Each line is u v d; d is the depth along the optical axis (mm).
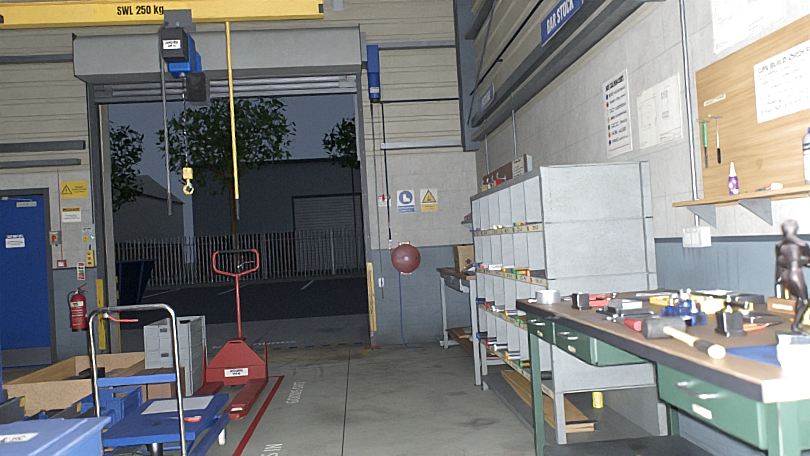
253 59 6877
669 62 2859
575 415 3468
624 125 3350
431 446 3607
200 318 5636
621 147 3403
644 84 3112
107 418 1731
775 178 2152
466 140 7233
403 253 7212
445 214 7446
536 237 3380
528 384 4134
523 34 5201
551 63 4236
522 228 3447
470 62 7260
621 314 2076
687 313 1838
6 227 7256
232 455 3656
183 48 3875
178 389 3057
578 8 3674
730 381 1248
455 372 5590
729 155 2407
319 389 5236
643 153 3166
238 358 5441
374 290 7363
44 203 7122
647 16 3041
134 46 6790
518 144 5526
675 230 2892
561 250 3071
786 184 2099
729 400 1310
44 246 7281
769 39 2142
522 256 3687
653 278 3083
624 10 3206
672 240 2924
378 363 6230
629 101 3290
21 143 7053
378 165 7405
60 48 7190
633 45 3207
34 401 4499
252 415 4529
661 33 2916
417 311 7393
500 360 5052
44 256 7278
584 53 3933
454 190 7461
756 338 1578
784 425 1171
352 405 4644
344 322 9784
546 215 3053
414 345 7194
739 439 2487
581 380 3062
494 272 4224
